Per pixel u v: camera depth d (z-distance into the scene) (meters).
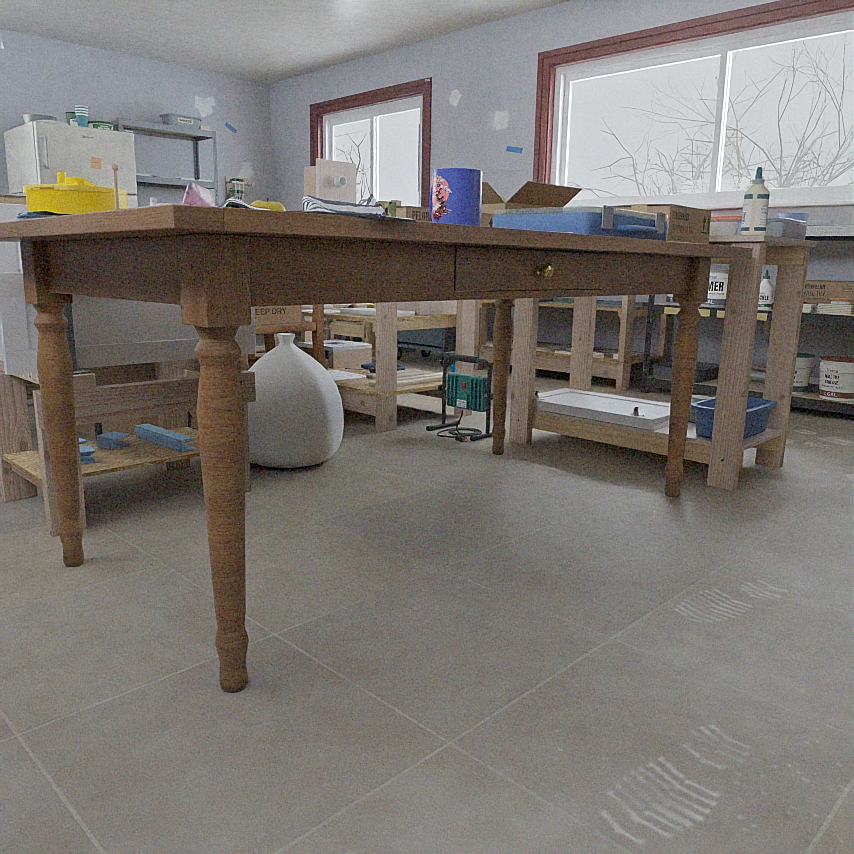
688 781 1.011
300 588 1.600
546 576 1.685
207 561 1.734
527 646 1.371
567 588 1.623
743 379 2.280
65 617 1.446
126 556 1.753
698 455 2.461
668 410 2.745
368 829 0.916
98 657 1.303
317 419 2.462
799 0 3.827
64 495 1.641
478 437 2.987
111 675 1.247
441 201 1.316
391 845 0.891
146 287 1.210
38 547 1.796
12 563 1.698
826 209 3.910
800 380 3.678
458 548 1.843
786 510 2.176
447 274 1.405
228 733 1.100
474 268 1.454
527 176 5.225
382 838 0.902
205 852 0.873
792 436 3.163
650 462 2.695
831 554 1.839
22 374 1.968
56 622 1.425
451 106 5.615
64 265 1.450
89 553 1.766
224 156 6.963
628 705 1.189
